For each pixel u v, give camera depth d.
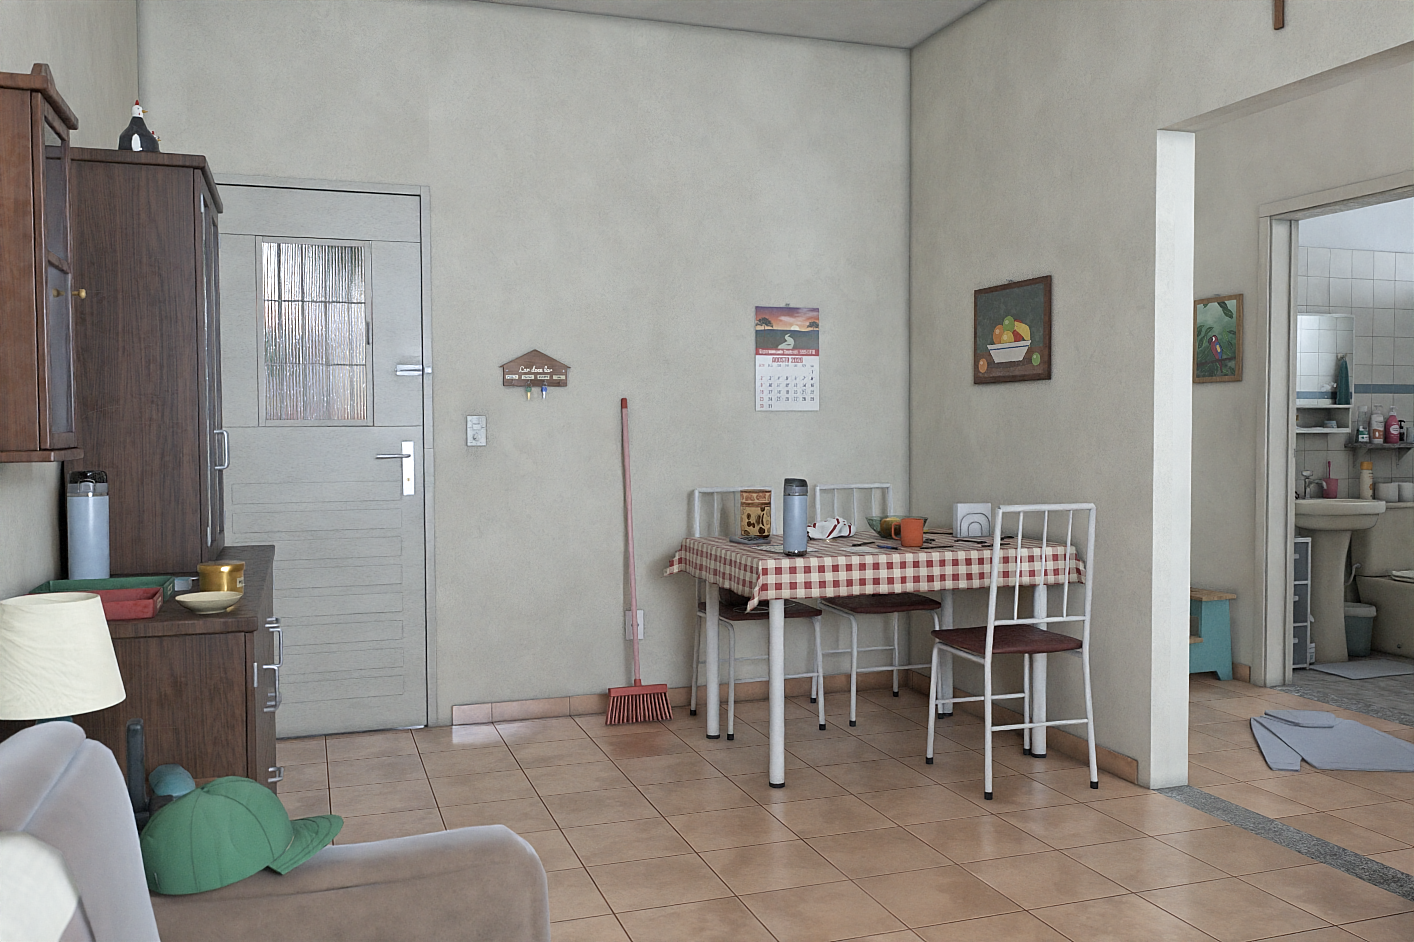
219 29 4.332
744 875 3.117
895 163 5.252
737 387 5.043
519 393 4.739
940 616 5.083
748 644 5.100
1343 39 3.078
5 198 2.004
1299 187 5.075
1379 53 2.988
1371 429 6.135
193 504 2.825
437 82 4.593
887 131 5.233
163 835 1.487
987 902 2.934
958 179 4.885
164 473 2.802
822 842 3.360
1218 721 4.699
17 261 2.013
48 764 1.185
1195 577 5.707
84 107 3.161
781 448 5.119
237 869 1.498
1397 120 4.618
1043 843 3.344
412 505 4.618
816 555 3.875
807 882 3.067
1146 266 3.809
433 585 4.648
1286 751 4.226
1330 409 6.101
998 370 4.593
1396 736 4.463
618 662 4.912
